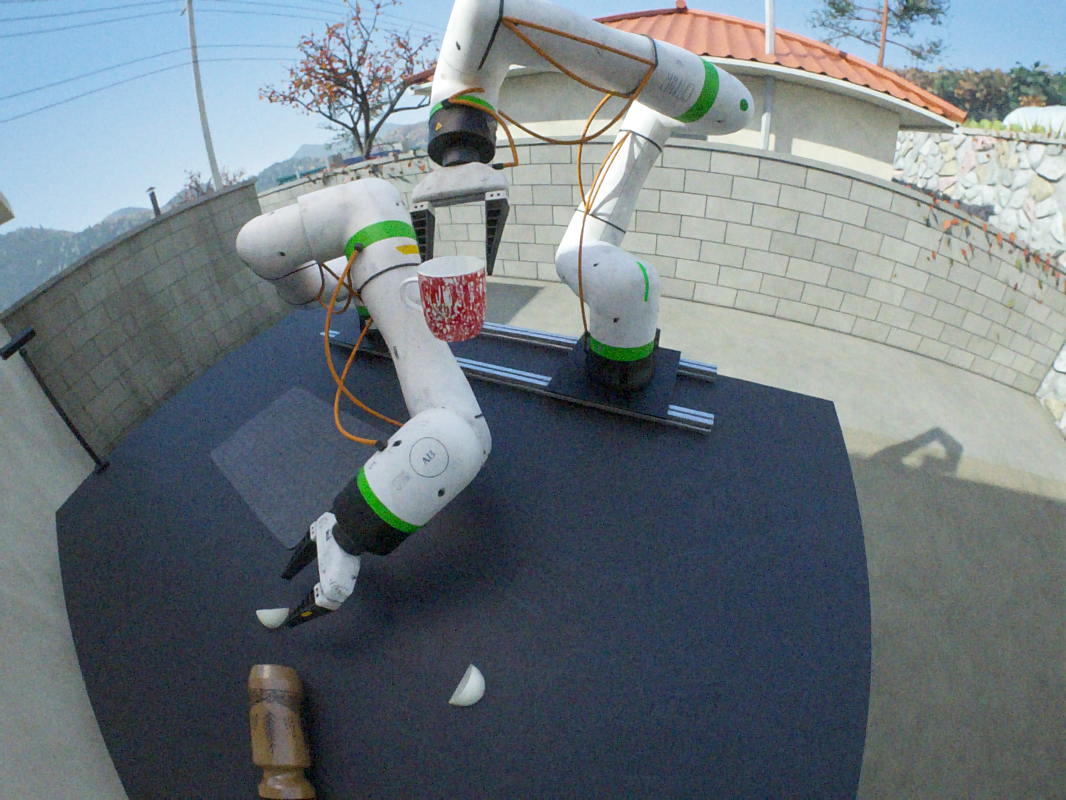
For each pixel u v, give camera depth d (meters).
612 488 0.587
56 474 0.760
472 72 0.379
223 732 0.241
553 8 0.312
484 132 0.420
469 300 0.419
